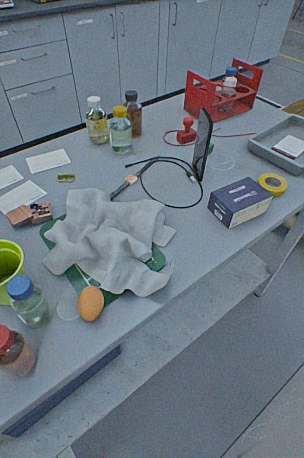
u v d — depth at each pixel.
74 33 1.912
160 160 0.762
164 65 2.519
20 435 0.887
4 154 2.210
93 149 0.802
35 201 0.661
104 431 1.072
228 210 0.582
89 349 0.443
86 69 2.112
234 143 0.826
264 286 1.355
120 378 0.995
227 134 0.858
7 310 0.485
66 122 2.274
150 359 1.037
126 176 0.711
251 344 1.286
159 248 0.573
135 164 0.757
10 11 1.662
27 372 0.421
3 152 2.196
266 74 3.326
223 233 0.601
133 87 2.461
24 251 0.567
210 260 0.555
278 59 3.652
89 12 1.890
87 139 0.836
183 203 0.660
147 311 0.485
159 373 1.205
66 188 0.692
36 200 0.664
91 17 1.916
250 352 1.263
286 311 1.391
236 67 0.946
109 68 2.219
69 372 0.422
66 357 0.435
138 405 1.128
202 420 1.097
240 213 0.585
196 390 1.164
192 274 0.534
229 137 0.847
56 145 0.814
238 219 0.599
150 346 1.067
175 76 2.671
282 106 2.793
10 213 0.600
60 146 0.811
